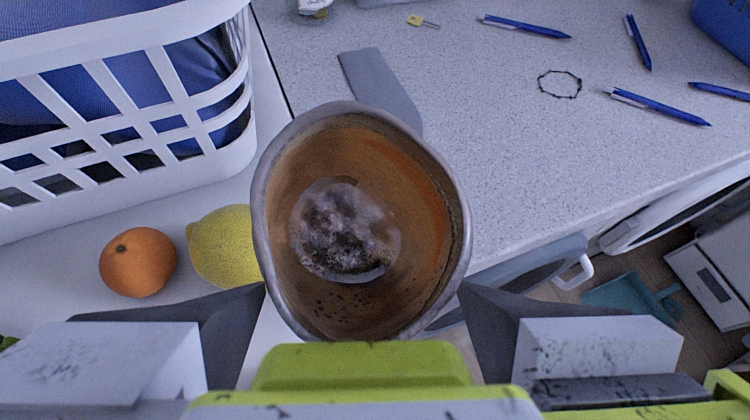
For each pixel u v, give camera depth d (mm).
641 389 82
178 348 79
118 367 71
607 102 464
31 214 298
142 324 86
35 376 67
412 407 50
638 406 79
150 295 311
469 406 51
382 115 128
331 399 52
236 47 344
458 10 547
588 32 539
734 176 735
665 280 1322
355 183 172
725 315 1172
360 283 172
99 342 79
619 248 941
